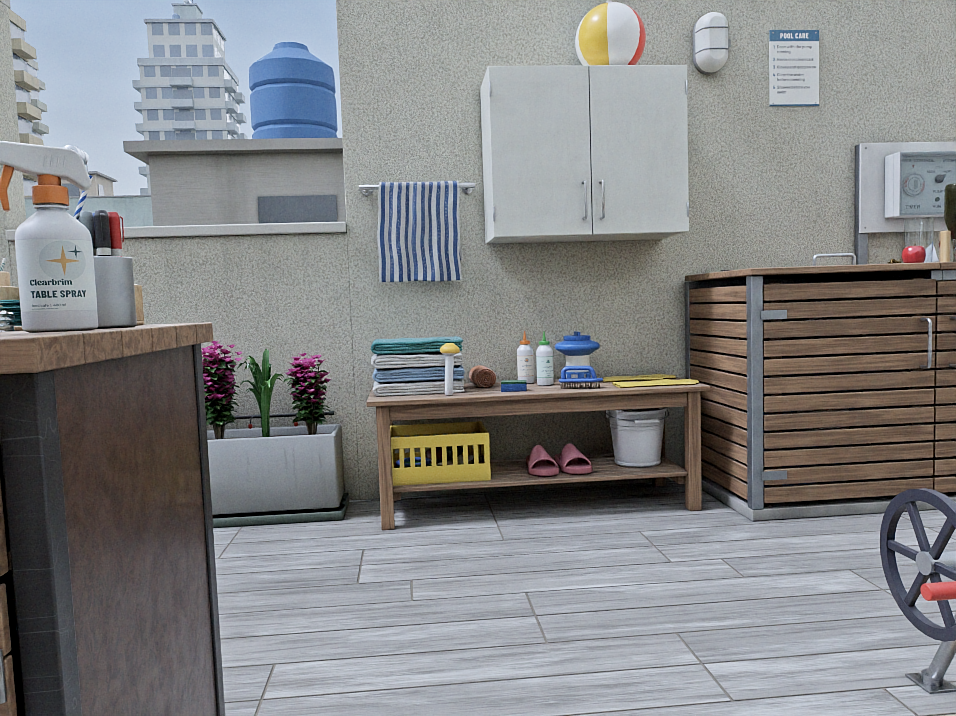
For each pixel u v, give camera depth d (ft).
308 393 9.264
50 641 2.174
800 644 5.384
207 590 3.782
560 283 9.918
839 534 7.794
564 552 7.530
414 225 9.380
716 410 9.218
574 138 8.821
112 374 2.689
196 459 3.687
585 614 6.027
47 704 2.187
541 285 9.896
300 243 9.557
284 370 9.663
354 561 7.482
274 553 7.817
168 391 3.304
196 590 3.594
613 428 9.264
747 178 10.048
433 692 4.894
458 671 5.163
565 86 8.763
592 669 5.125
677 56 9.829
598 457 9.815
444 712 4.649
